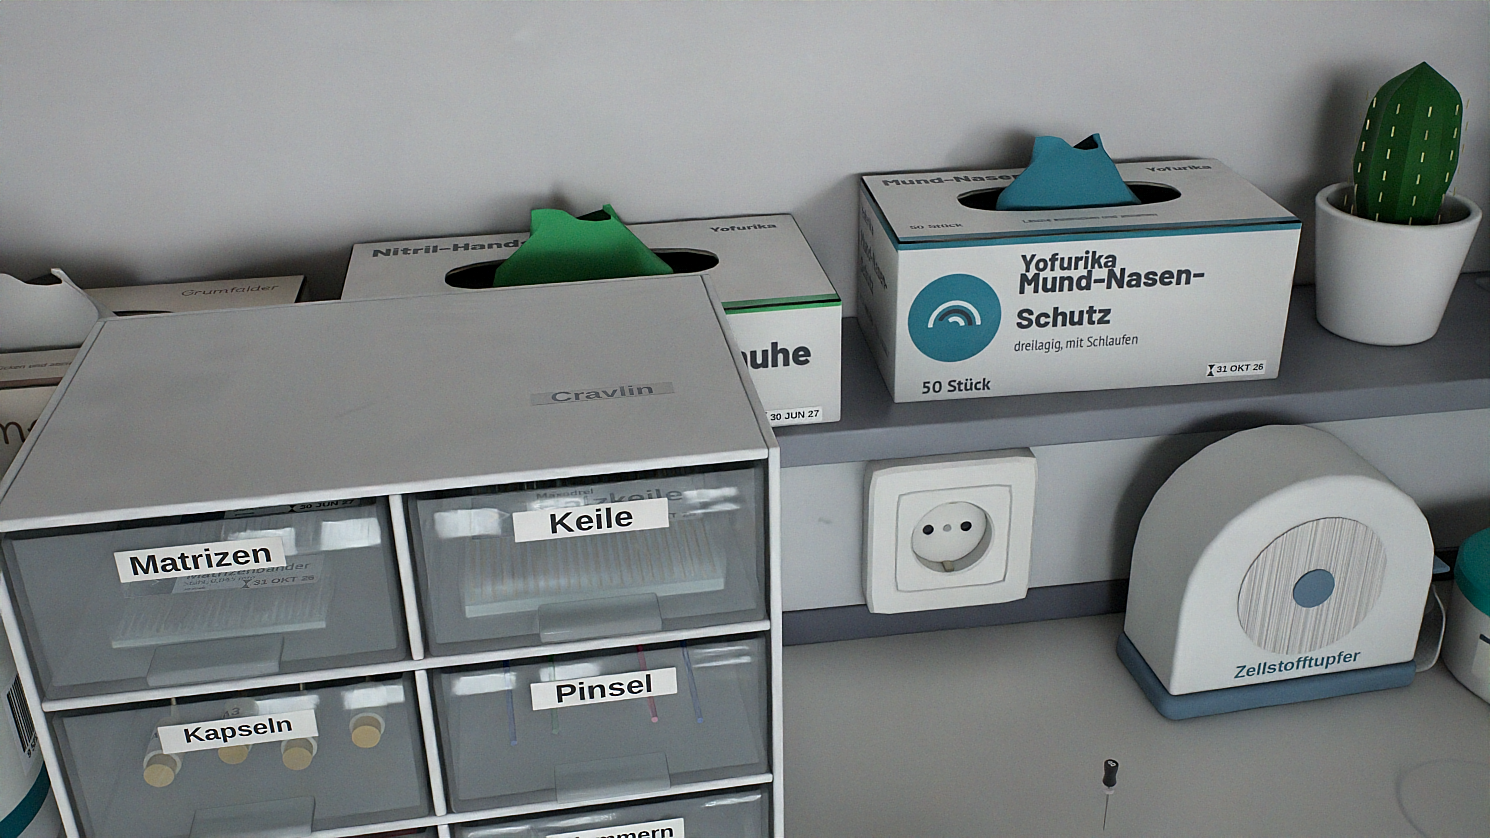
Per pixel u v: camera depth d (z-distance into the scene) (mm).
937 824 615
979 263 674
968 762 650
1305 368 730
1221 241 683
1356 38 775
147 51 690
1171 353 706
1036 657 719
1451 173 722
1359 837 604
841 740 664
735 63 732
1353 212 782
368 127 720
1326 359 739
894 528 693
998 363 698
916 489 685
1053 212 699
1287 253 689
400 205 740
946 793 632
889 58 743
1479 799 623
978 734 667
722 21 722
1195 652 659
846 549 711
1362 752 651
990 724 673
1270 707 681
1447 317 785
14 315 660
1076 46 754
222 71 699
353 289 678
